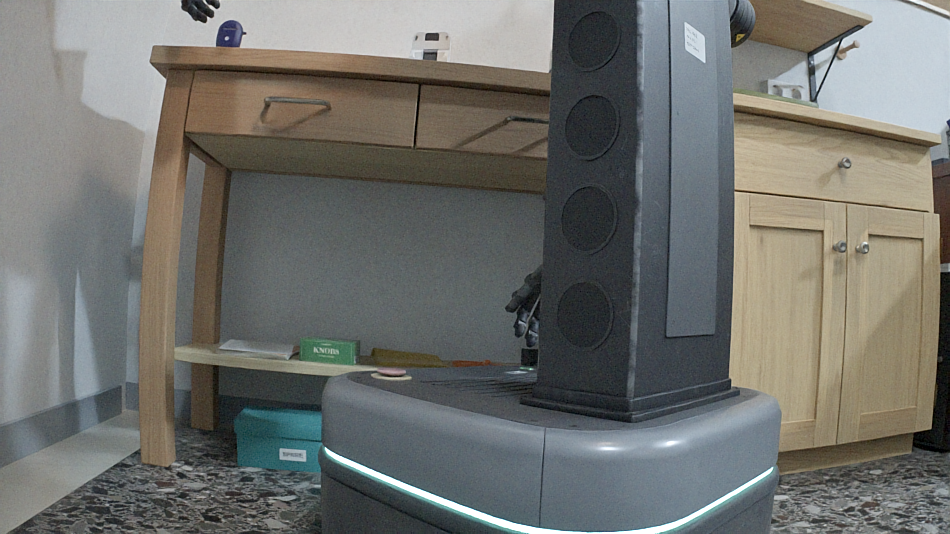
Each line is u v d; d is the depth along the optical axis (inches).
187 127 40.38
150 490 32.52
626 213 22.45
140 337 38.35
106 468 34.19
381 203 59.89
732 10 33.57
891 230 49.58
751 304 46.17
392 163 49.14
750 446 23.29
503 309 61.19
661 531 18.78
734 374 44.94
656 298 22.77
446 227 60.93
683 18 25.48
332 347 47.82
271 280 56.87
